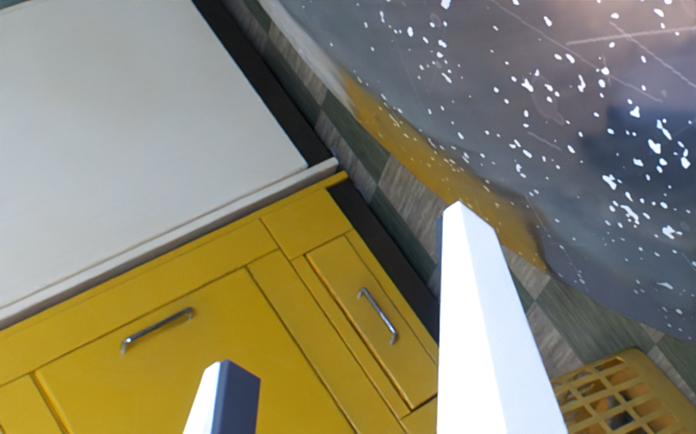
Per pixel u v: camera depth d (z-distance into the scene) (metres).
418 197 2.561
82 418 2.176
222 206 2.550
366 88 0.232
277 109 2.761
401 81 0.215
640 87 0.165
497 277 0.169
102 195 2.468
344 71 0.237
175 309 2.355
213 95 2.700
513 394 0.146
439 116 0.211
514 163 0.200
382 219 2.717
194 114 2.654
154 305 2.361
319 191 2.636
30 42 2.634
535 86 0.183
